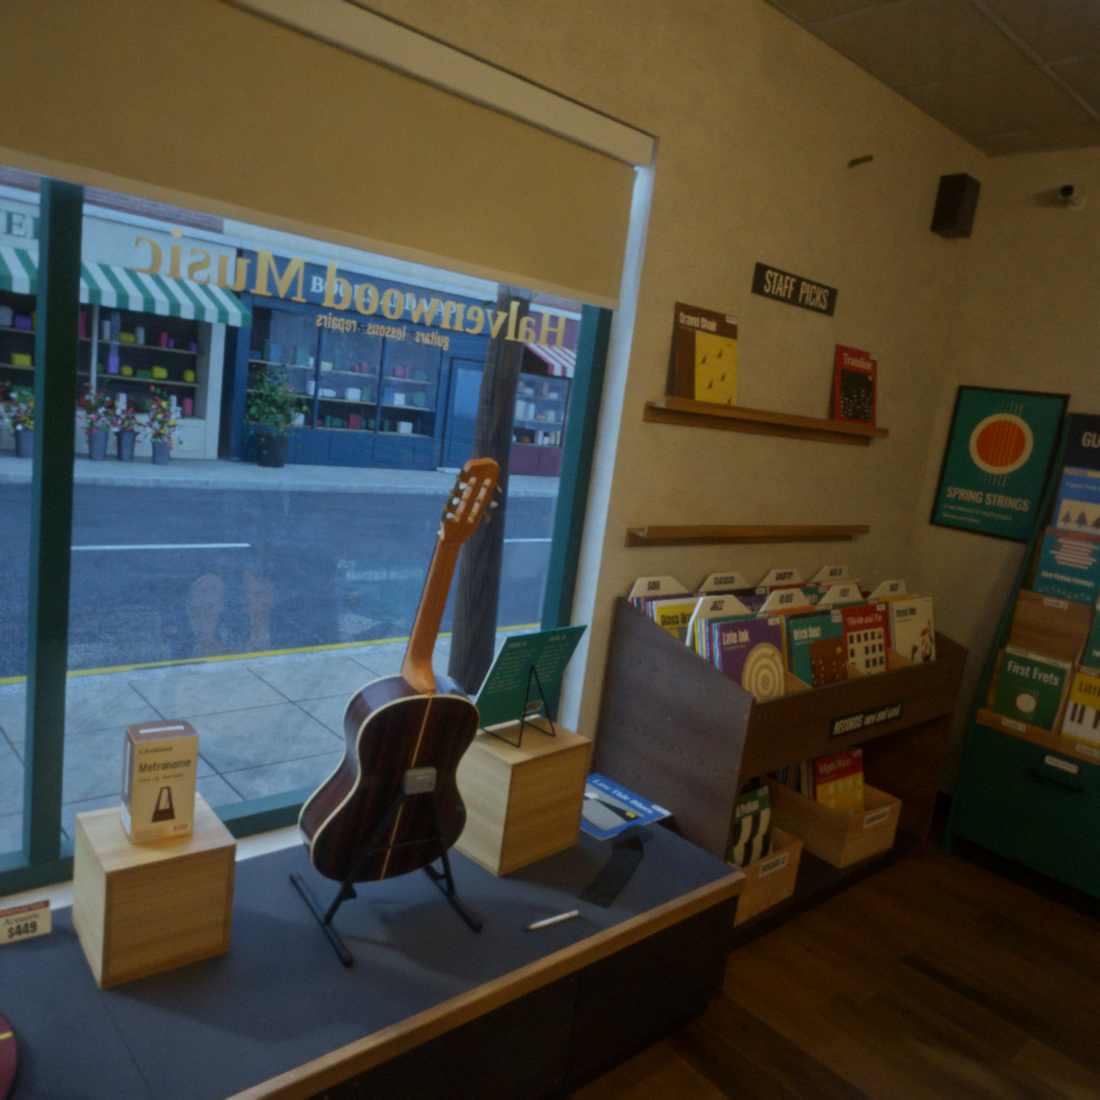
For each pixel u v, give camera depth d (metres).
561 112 2.298
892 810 3.360
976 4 2.548
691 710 2.601
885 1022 2.541
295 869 2.117
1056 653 3.450
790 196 2.985
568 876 2.244
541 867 2.270
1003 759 3.458
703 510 3.039
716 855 2.545
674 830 2.659
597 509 2.750
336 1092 1.573
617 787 2.794
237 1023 1.605
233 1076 1.486
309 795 2.364
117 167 1.672
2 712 3.825
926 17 2.673
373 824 1.905
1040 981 2.840
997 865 3.520
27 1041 1.503
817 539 3.555
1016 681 3.473
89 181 1.638
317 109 1.899
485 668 4.805
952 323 3.947
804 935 2.925
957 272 3.876
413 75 2.021
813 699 2.673
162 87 1.694
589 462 2.751
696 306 2.790
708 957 2.344
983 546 3.900
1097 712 3.262
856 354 3.458
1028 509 3.753
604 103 2.371
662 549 2.937
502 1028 1.841
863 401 3.506
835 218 3.184
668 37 2.471
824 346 3.313
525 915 2.053
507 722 2.414
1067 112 3.255
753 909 2.807
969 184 3.556
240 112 1.797
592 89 2.334
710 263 2.790
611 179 2.492
